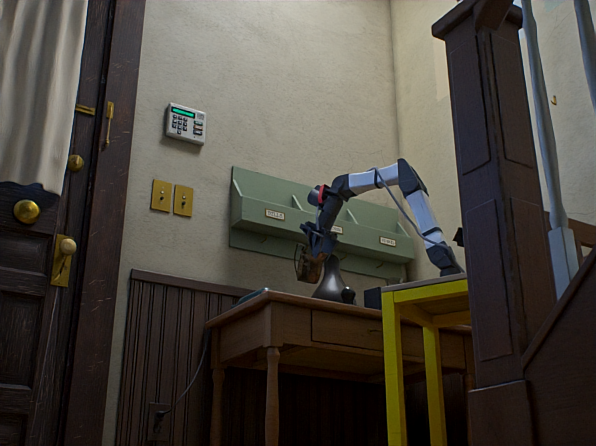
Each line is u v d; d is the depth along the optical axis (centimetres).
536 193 144.6
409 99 334.8
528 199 142.6
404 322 241.7
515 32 159.9
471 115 150.6
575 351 117.6
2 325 219.7
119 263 241.8
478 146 146.8
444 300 216.0
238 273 266.8
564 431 116.3
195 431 237.1
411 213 316.2
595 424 111.8
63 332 227.3
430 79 324.3
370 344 233.0
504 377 129.3
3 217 229.4
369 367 262.5
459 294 198.6
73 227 240.4
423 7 340.3
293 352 229.2
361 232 291.9
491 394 129.5
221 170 278.1
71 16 263.7
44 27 257.9
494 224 138.6
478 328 136.6
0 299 221.4
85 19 265.9
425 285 202.8
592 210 236.1
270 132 297.0
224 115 287.6
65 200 242.1
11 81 245.2
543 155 132.7
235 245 268.7
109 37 271.5
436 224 223.9
